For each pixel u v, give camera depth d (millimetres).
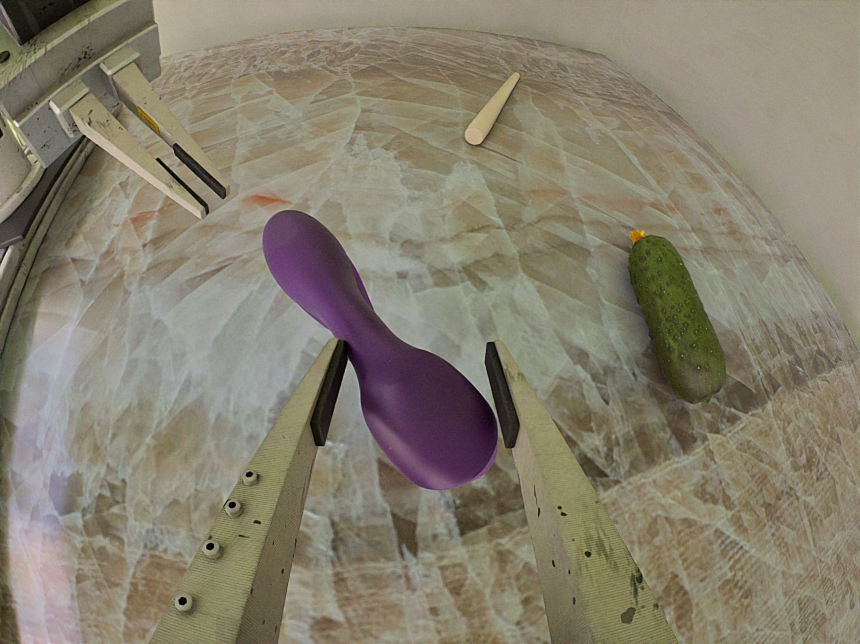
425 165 314
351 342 94
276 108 351
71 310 195
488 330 232
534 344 231
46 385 164
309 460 66
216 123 329
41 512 123
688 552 166
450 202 290
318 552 154
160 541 139
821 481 193
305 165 297
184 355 195
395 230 266
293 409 68
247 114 341
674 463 197
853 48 225
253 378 195
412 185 296
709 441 207
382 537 162
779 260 349
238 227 252
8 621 74
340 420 191
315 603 140
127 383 179
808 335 285
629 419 211
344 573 150
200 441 172
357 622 138
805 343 277
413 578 153
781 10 323
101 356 184
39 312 188
